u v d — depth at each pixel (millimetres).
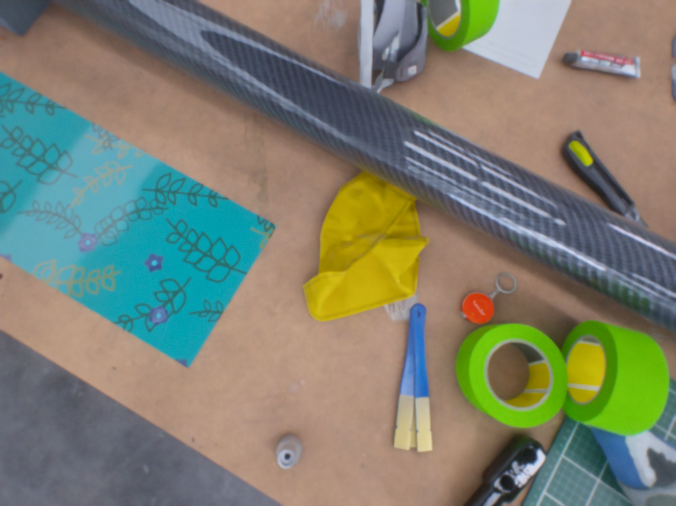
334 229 518
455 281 525
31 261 519
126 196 540
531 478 450
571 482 474
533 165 562
